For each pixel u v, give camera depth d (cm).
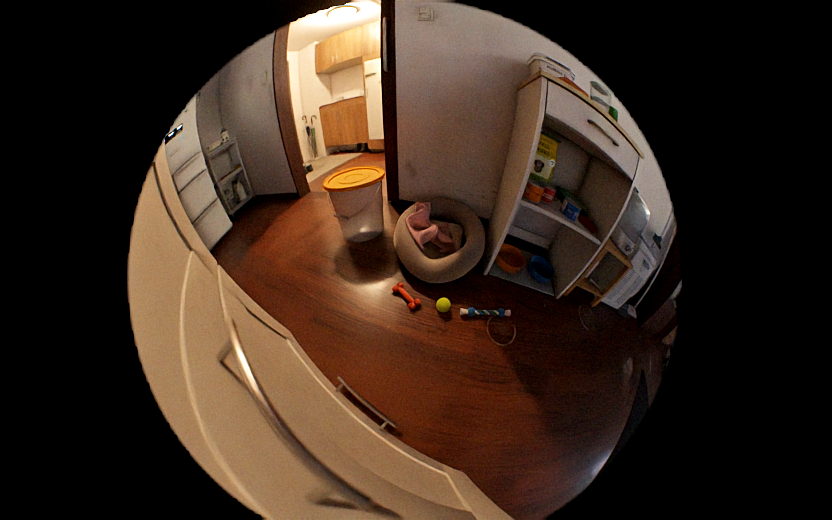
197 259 13.8
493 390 41.9
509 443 29.3
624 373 24.9
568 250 55.5
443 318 58.1
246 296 32.7
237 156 92.7
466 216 73.5
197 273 12.5
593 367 36.8
